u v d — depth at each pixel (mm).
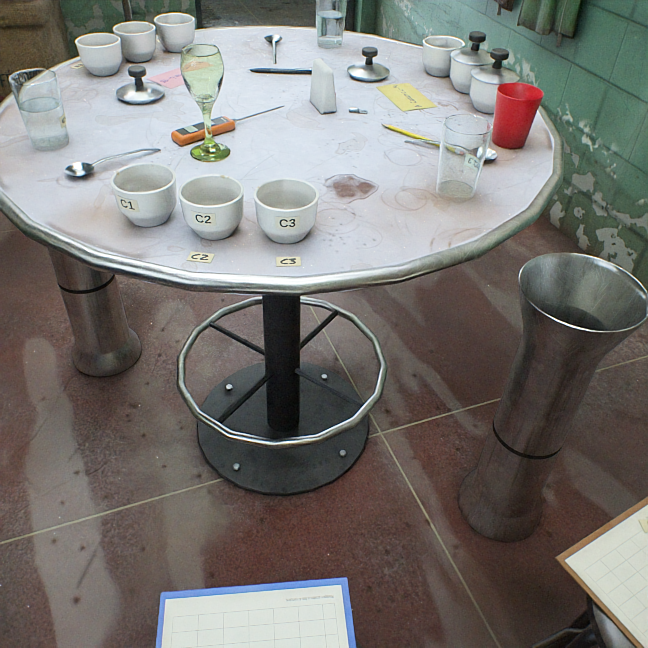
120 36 1281
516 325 2104
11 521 1508
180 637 724
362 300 2177
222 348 1976
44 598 1373
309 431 1726
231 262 808
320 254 828
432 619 1366
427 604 1390
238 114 1149
